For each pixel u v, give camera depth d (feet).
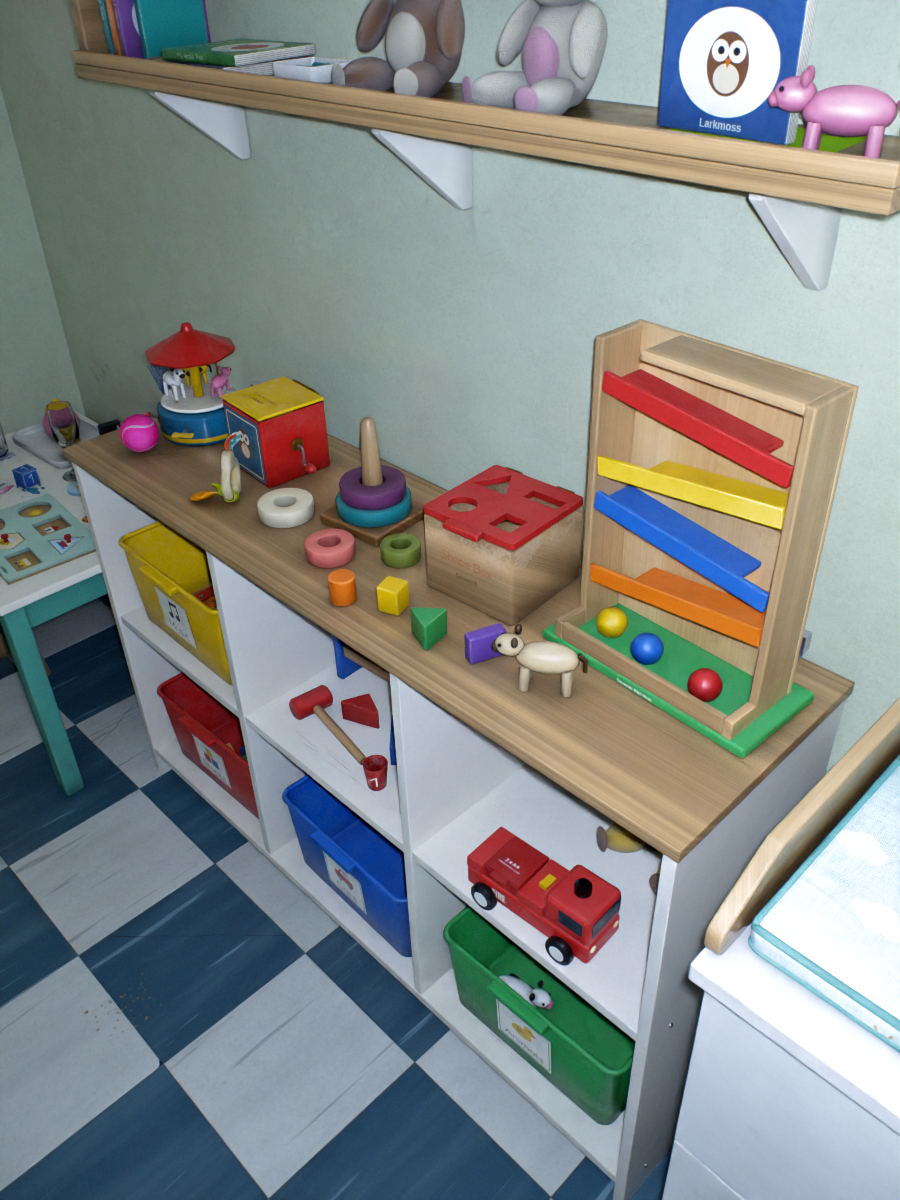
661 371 3.636
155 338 7.130
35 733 7.674
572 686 3.952
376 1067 5.393
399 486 4.881
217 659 5.806
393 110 3.579
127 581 6.443
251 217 5.649
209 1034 5.575
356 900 5.816
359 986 5.802
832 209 3.184
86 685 8.140
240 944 6.058
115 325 7.512
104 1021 5.656
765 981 2.563
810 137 2.767
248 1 4.897
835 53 3.060
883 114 2.683
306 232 5.342
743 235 3.533
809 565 3.421
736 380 3.150
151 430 5.668
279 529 5.013
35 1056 5.492
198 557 6.610
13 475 7.561
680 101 3.133
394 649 4.177
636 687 3.878
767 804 3.810
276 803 6.181
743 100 2.969
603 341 3.499
